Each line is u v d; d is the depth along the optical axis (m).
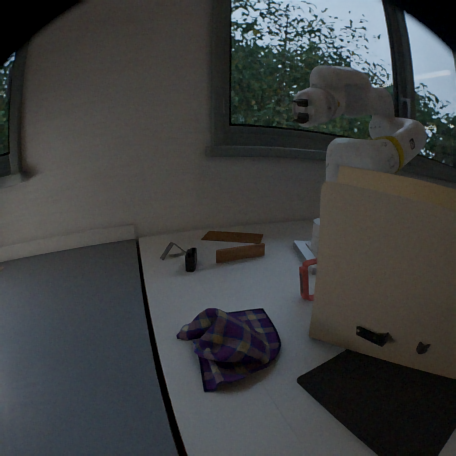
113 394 0.283
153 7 0.520
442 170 1.441
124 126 0.677
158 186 0.789
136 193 0.773
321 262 0.320
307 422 0.255
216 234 0.828
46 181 0.646
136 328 0.408
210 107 0.741
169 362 0.344
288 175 0.927
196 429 0.249
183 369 0.333
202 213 0.875
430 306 0.248
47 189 0.657
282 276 0.579
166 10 0.540
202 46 0.641
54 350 0.339
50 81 0.519
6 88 0.496
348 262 0.294
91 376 0.305
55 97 0.551
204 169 0.819
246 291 0.521
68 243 0.731
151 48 0.593
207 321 0.379
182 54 0.635
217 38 0.614
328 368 0.327
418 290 0.250
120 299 0.486
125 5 0.483
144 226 0.822
